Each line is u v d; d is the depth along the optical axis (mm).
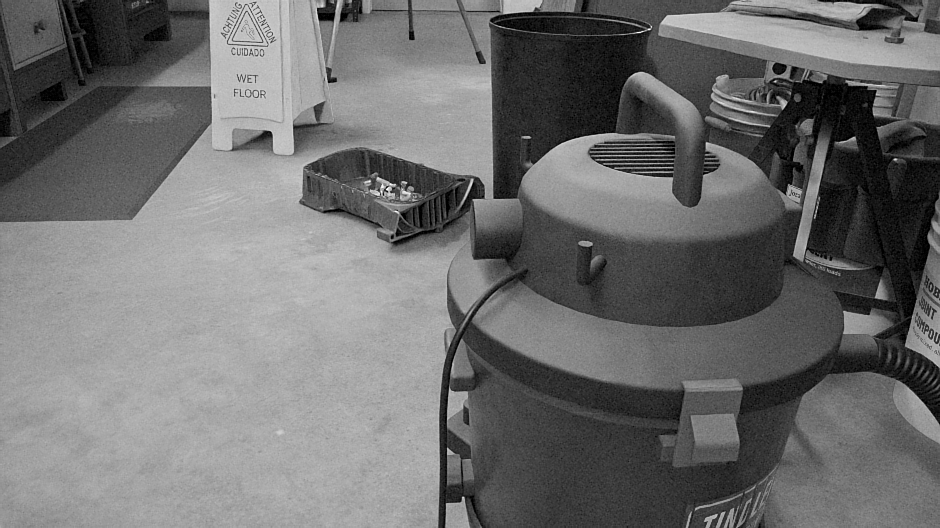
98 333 1435
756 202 671
